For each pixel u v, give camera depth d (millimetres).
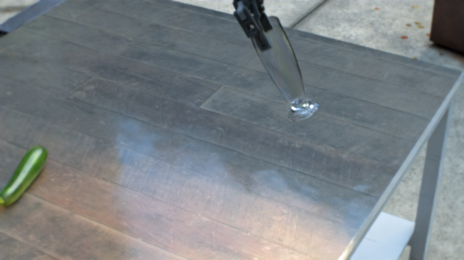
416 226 2419
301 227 1595
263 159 1797
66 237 1572
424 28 4216
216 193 1692
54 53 2252
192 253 1531
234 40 2308
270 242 1557
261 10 1433
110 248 1544
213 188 1707
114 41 2311
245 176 1743
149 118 1949
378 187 1704
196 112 1971
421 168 3127
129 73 2145
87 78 2124
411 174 3094
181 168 1770
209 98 2028
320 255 1523
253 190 1700
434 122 1973
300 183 1720
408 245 2472
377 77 2116
